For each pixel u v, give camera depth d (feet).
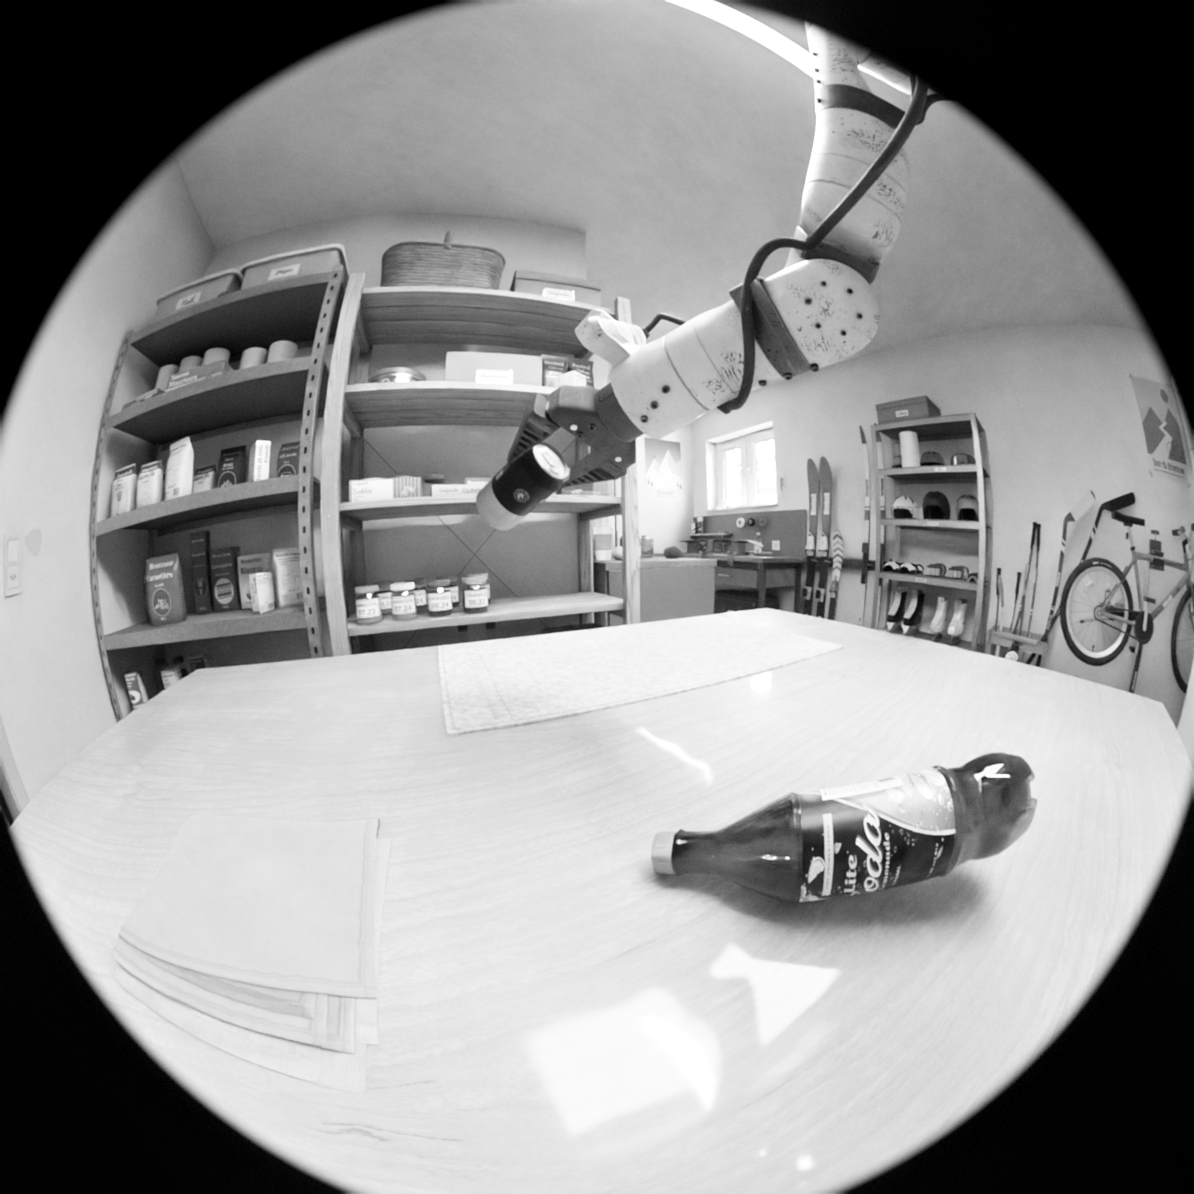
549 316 3.312
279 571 2.697
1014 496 4.230
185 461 1.945
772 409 10.016
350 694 1.547
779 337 0.599
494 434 4.255
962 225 1.463
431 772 0.994
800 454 9.448
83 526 1.163
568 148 2.258
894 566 6.420
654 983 0.396
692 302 6.068
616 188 3.060
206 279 1.379
